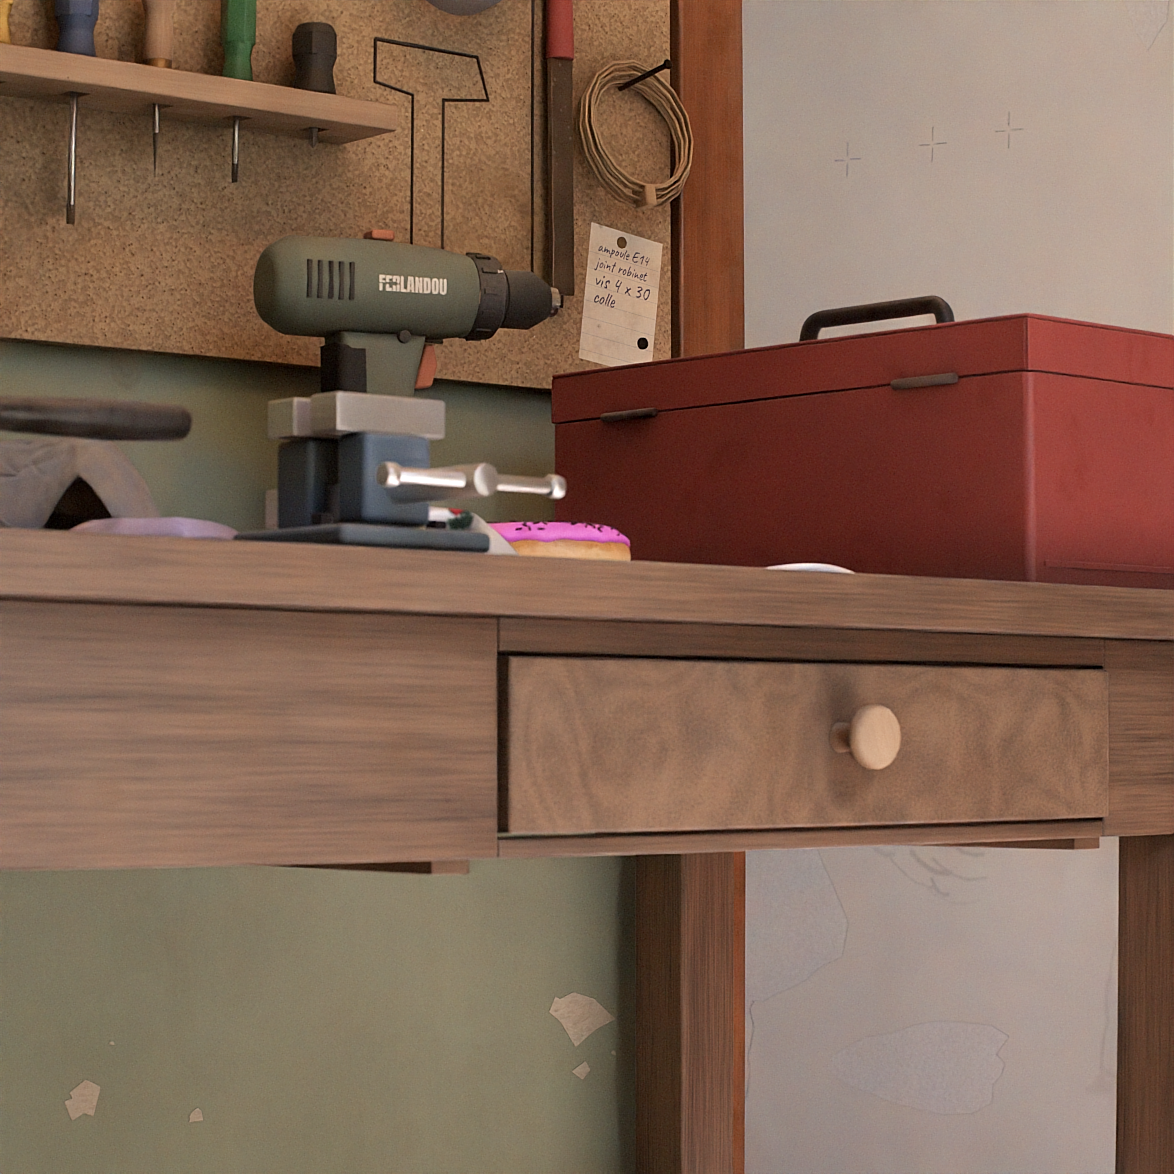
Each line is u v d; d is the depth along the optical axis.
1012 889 3.514
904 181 3.675
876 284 3.705
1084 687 1.779
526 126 2.179
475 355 2.141
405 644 1.458
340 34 2.071
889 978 3.651
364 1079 2.073
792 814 1.616
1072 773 1.769
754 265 3.862
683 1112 2.158
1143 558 1.838
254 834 1.396
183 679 1.373
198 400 2.004
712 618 1.552
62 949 1.919
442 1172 2.114
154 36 1.927
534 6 2.187
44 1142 1.903
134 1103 1.949
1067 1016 3.445
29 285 1.902
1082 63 3.471
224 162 2.005
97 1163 1.928
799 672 1.623
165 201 1.973
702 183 2.294
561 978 2.193
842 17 3.759
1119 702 1.810
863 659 1.665
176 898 1.978
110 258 1.943
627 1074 2.231
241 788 1.392
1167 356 1.862
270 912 2.027
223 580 1.355
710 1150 2.173
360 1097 2.070
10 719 1.312
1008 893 3.518
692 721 1.571
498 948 2.155
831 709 1.638
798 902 3.768
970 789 1.710
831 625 1.612
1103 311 3.441
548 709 1.507
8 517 1.603
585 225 2.213
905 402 1.845
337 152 2.067
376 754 1.444
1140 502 1.838
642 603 1.521
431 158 2.121
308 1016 2.044
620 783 1.537
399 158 2.102
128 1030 1.949
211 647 1.384
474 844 1.481
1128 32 3.421
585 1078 2.204
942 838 1.702
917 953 3.619
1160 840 1.852
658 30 2.268
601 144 2.191
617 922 2.230
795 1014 3.766
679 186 2.246
